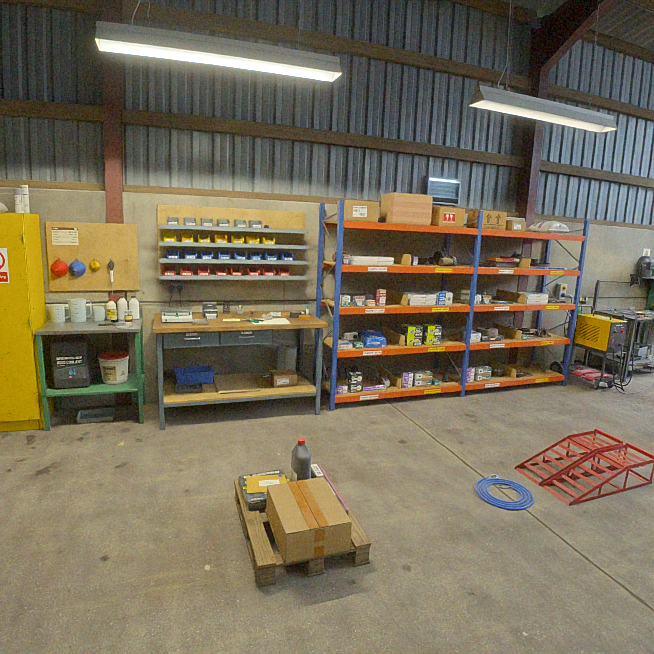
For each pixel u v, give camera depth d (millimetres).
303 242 4487
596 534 2572
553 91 5295
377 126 4729
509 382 5030
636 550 2426
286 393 4066
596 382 5215
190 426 3846
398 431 3933
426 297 4512
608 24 5294
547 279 5677
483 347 4801
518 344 4961
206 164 4247
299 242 4473
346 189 4760
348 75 4540
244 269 4345
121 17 3739
